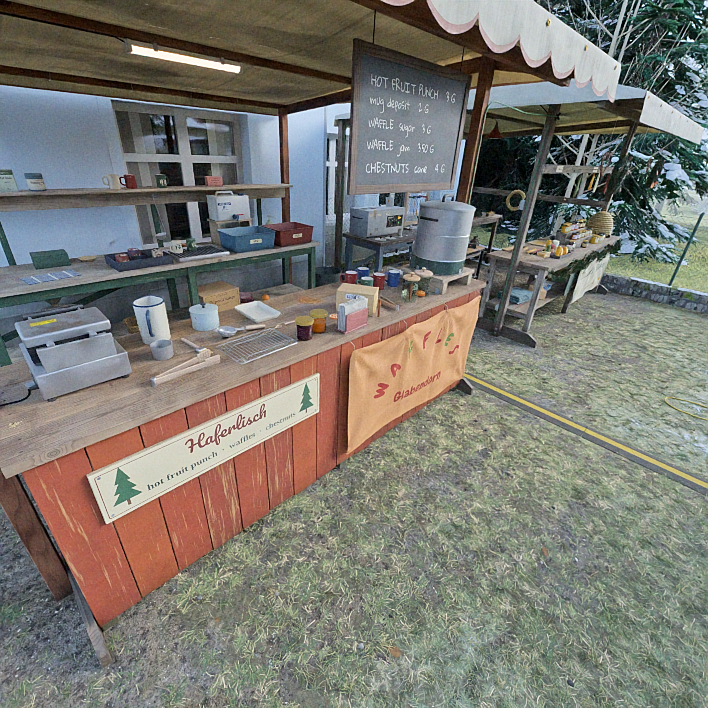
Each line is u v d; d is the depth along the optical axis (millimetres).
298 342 1675
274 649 1417
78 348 1211
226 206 3294
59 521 1141
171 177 3437
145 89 2818
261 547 1771
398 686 1338
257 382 1495
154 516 1384
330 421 1949
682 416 2875
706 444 2598
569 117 4631
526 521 1973
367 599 1591
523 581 1692
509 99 2906
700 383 3312
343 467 2241
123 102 2977
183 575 1640
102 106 2774
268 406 1568
